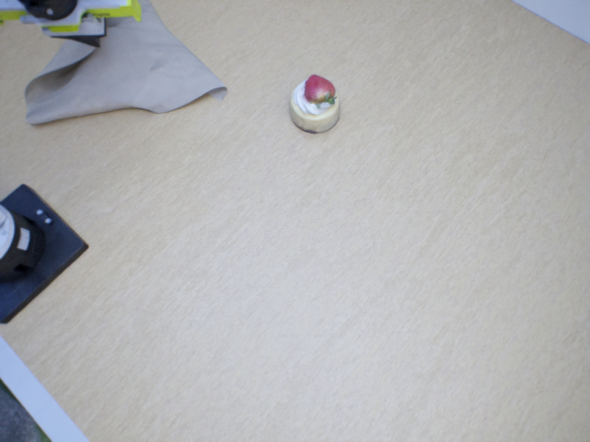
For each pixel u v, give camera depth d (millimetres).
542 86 615
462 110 601
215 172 569
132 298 508
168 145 585
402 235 534
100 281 516
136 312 502
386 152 578
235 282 514
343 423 457
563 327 491
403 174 565
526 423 455
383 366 478
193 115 602
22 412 1243
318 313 500
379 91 615
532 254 524
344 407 463
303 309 502
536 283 510
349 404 464
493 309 500
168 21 667
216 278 516
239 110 605
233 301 506
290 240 533
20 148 585
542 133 586
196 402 466
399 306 502
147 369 479
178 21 667
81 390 471
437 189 557
